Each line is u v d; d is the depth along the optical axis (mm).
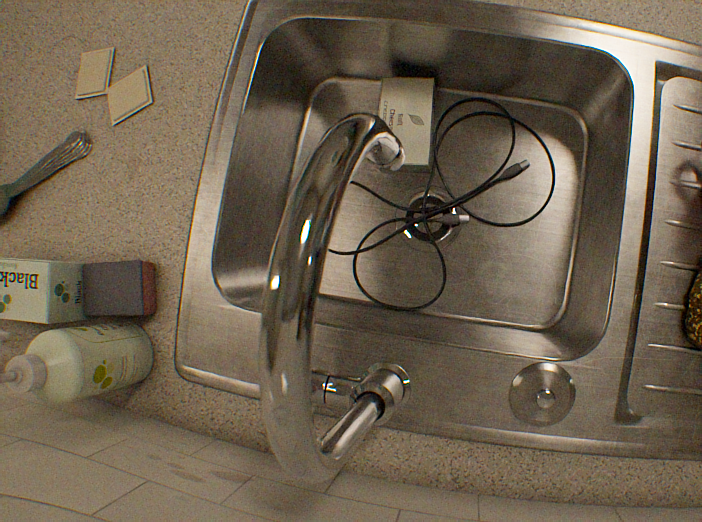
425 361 503
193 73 526
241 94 521
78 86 521
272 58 559
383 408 500
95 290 476
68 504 291
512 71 609
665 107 525
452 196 671
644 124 517
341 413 498
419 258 672
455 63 610
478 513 448
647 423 500
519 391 493
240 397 503
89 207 517
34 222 516
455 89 683
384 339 504
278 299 186
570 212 675
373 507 425
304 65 627
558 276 670
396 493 466
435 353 503
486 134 682
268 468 459
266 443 500
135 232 515
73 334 389
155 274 512
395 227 675
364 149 237
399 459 499
